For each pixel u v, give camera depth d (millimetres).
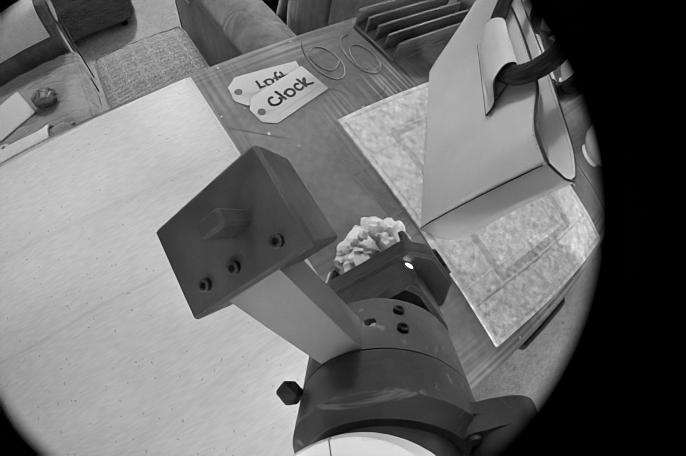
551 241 347
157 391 265
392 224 308
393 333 135
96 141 370
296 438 123
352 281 227
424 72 459
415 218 356
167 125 381
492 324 308
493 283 326
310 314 121
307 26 636
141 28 1574
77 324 285
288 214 103
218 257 118
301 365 277
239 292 114
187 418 257
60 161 359
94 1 1341
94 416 253
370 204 367
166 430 252
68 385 263
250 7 700
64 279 302
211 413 259
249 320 292
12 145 517
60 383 263
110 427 250
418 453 67
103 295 298
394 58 455
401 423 100
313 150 396
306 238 100
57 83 826
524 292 322
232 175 115
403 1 489
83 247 317
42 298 294
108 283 303
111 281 304
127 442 246
